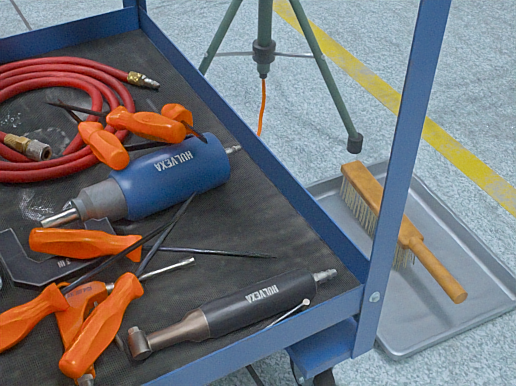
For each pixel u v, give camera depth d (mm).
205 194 881
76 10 1615
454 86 1417
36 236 746
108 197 800
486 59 1492
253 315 717
